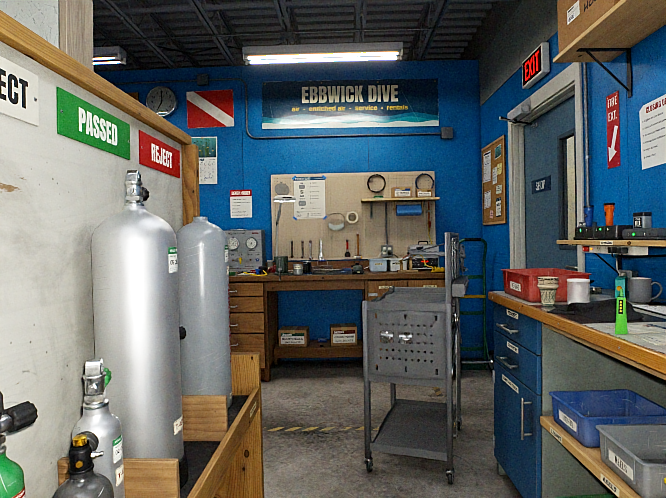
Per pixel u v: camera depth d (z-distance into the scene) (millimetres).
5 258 753
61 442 889
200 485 961
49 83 875
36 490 810
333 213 4114
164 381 963
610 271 2131
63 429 898
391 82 4152
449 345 2016
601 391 1602
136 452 926
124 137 1176
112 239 915
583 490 1646
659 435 1294
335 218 4165
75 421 939
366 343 2150
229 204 4212
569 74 2441
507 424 1959
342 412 2976
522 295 1840
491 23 3830
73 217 952
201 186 4215
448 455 2028
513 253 3359
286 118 4176
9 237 763
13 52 775
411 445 2188
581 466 1645
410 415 2571
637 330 1195
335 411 2996
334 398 3244
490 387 3399
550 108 2845
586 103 2272
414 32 4277
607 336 1158
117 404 920
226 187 4210
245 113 4193
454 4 3805
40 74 848
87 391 752
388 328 2107
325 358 4219
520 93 3178
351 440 2555
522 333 1780
